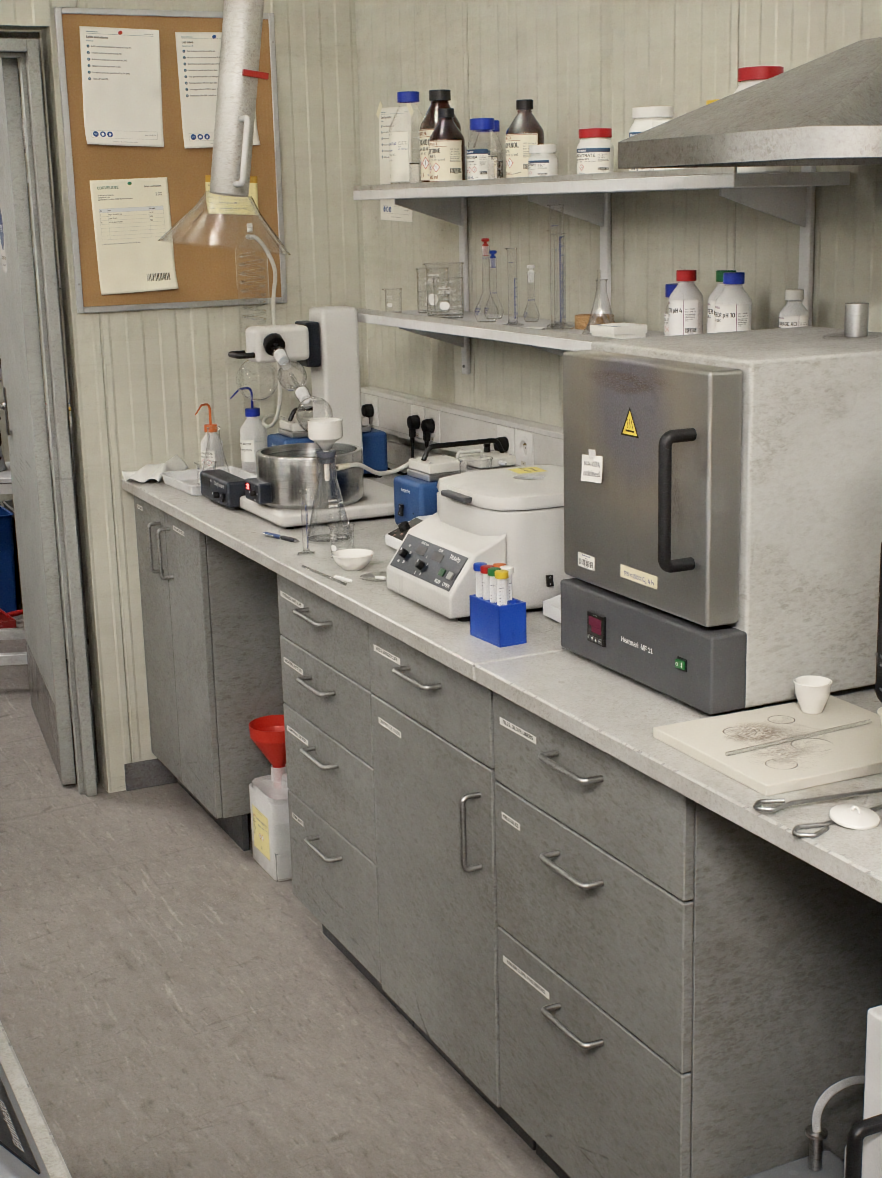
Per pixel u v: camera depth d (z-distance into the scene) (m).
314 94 4.495
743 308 2.788
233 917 3.804
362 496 3.813
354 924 3.316
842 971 2.312
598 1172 2.478
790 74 2.451
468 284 4.079
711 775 2.061
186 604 4.147
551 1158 2.776
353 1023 3.297
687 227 3.201
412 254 4.359
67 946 3.675
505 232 3.876
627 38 3.309
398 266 4.449
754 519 2.223
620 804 2.280
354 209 4.613
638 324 3.129
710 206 3.124
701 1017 2.214
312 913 3.548
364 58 4.483
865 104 2.176
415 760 2.924
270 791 4.033
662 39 3.199
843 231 2.788
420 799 2.925
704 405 2.178
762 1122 2.303
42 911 3.863
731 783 2.031
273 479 3.723
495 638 2.684
